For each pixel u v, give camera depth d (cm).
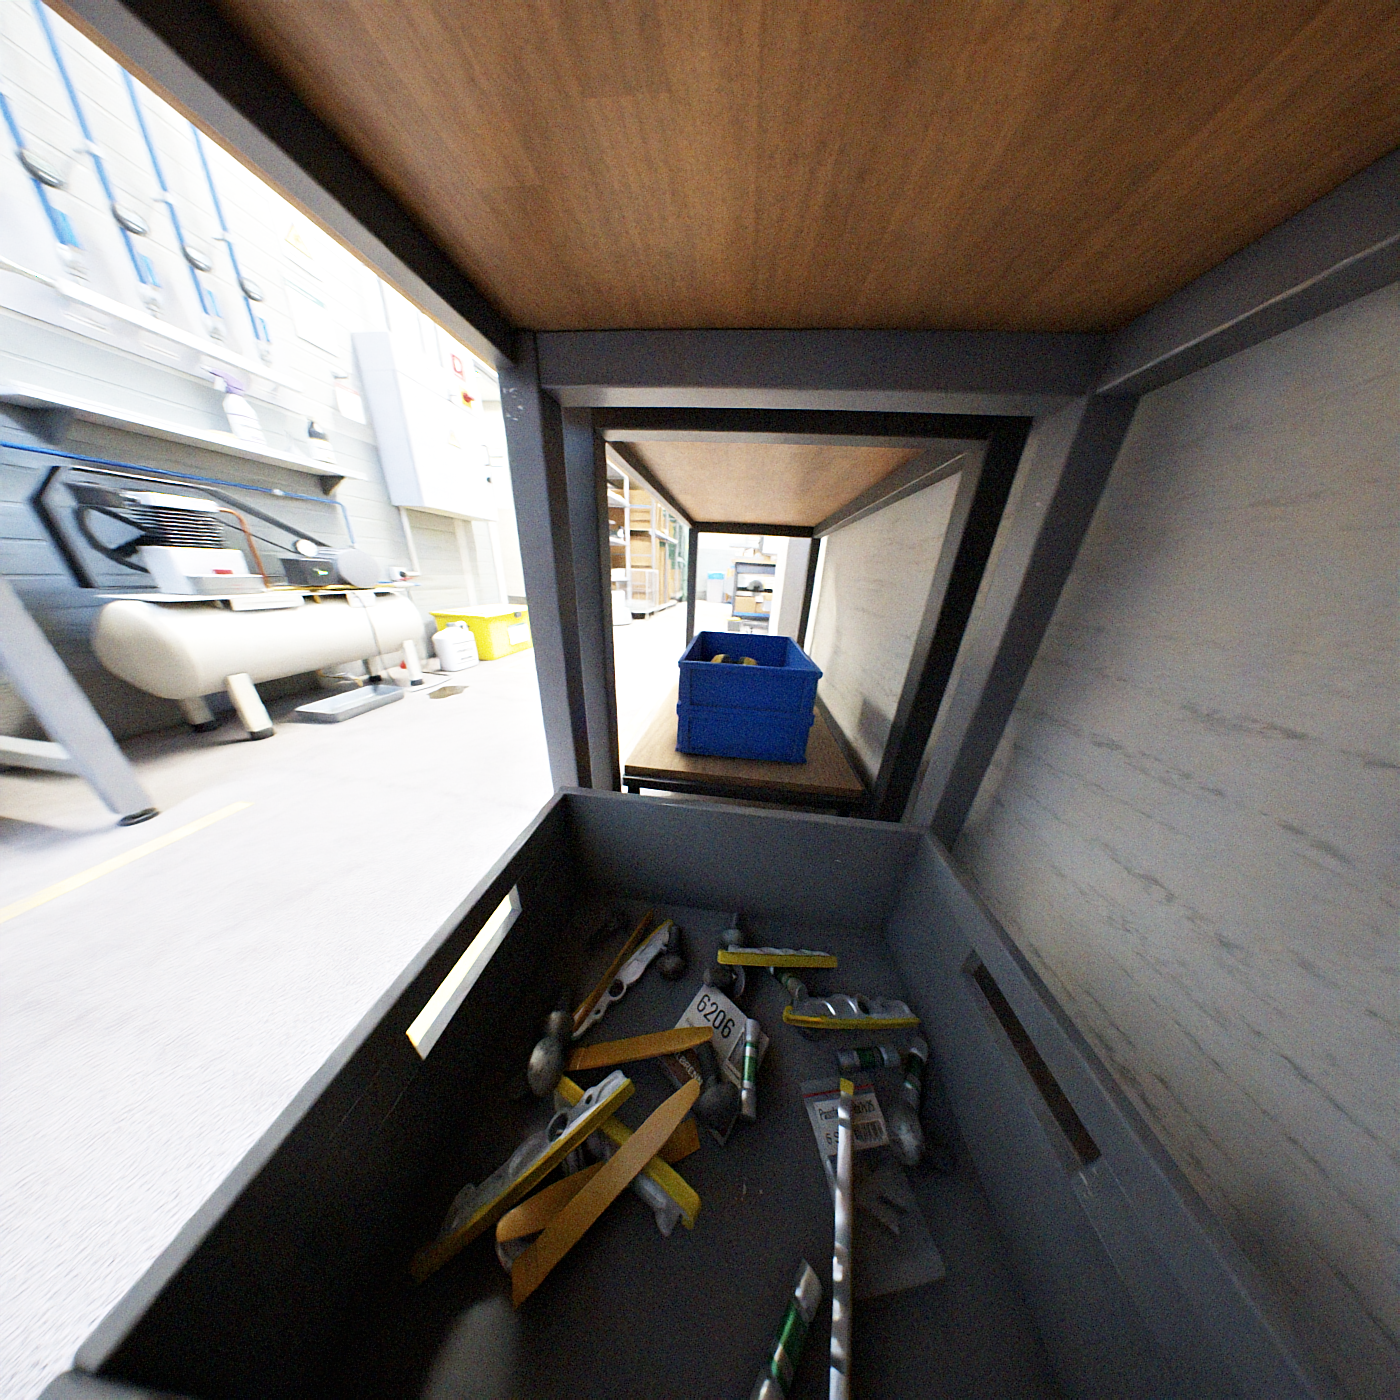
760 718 68.3
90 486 82.7
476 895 22.9
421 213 19.5
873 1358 15.7
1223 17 11.0
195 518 99.4
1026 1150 18.3
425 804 85.9
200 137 103.1
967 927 24.6
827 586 134.5
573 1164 20.1
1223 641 22.7
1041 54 12.2
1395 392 16.8
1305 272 16.0
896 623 72.7
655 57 13.0
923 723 51.4
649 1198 18.3
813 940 35.6
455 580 230.0
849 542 110.5
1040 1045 18.3
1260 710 20.8
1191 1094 22.0
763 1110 23.6
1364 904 16.6
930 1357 15.8
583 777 48.7
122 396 98.8
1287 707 19.7
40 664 60.8
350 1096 15.0
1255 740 20.9
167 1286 9.7
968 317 25.1
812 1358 15.7
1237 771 21.6
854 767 89.6
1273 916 19.5
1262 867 20.1
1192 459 25.1
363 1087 15.5
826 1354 15.8
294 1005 45.4
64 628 93.4
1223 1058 20.8
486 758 108.2
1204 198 16.3
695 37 12.4
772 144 15.6
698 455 62.1
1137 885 26.4
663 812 33.8
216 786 86.9
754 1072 23.4
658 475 76.6
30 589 88.0
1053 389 27.0
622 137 15.6
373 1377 14.7
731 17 11.9
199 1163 32.6
